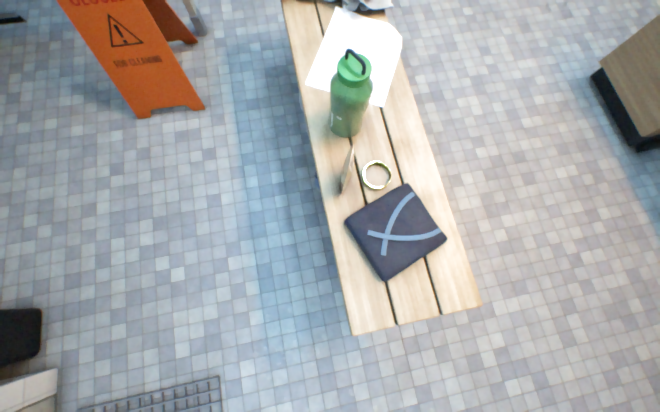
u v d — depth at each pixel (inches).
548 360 38.76
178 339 37.52
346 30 30.44
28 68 47.77
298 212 42.95
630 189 46.41
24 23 50.23
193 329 37.92
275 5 53.81
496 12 55.74
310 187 44.13
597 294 41.50
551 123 49.24
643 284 42.20
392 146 27.11
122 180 43.14
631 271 42.66
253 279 40.01
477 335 39.25
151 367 36.50
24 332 34.78
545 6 56.74
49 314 37.67
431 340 38.82
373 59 29.56
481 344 38.96
